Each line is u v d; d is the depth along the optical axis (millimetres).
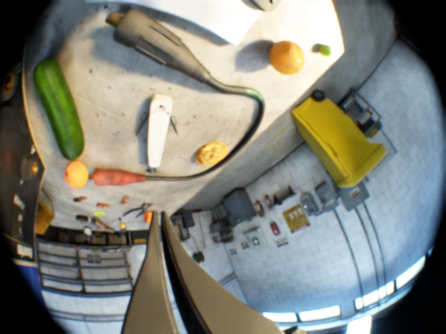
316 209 2176
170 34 87
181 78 152
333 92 1576
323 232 2029
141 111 167
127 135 188
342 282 1242
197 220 4097
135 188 323
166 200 461
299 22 109
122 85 125
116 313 940
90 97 111
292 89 227
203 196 3255
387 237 844
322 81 1320
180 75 148
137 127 185
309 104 1501
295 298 1870
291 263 2340
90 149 169
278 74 190
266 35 128
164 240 54
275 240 2821
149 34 74
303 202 2420
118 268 1631
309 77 209
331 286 1390
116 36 61
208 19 90
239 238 3641
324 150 1299
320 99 1365
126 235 2376
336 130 1216
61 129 81
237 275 3369
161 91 156
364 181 1574
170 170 315
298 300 1786
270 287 2484
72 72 71
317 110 1415
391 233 792
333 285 1367
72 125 95
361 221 1415
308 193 2481
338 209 1908
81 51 62
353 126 1058
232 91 176
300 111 1554
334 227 1877
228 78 175
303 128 1635
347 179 1027
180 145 258
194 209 4039
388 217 970
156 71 131
